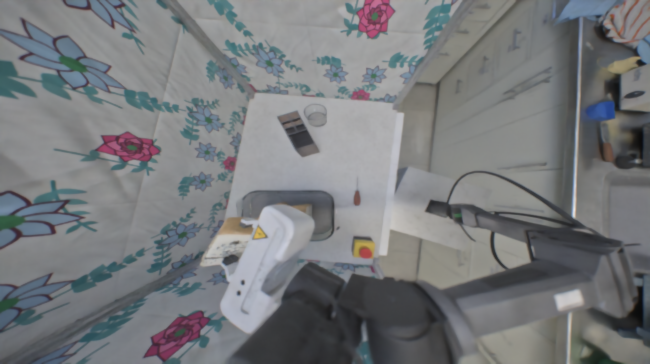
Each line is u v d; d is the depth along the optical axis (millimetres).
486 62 944
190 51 328
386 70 397
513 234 277
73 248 215
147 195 291
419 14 267
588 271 135
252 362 80
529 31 731
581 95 519
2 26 152
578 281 130
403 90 451
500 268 678
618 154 502
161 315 261
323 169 523
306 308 115
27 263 184
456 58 1140
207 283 349
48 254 197
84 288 231
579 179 496
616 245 153
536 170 623
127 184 261
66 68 189
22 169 172
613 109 496
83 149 211
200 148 385
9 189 167
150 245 308
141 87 260
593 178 496
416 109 1451
